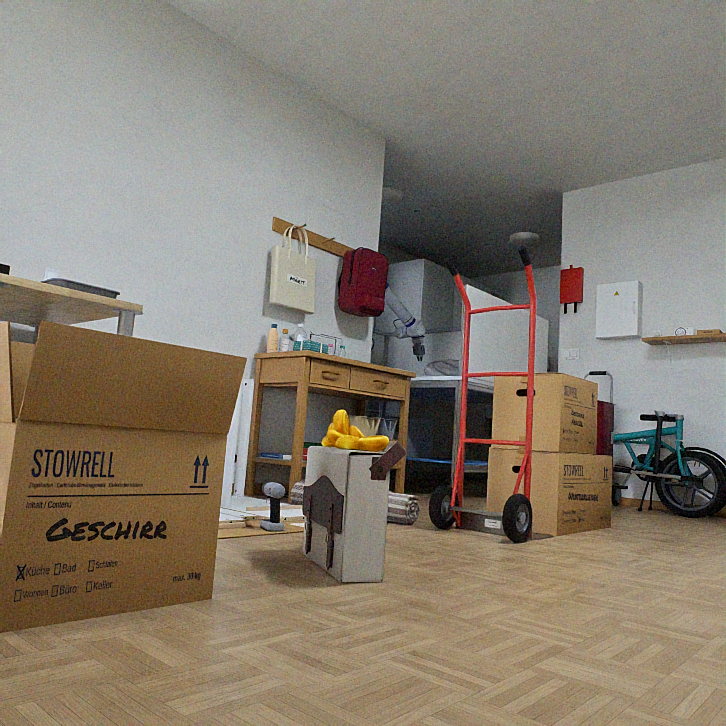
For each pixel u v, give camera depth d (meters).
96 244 2.762
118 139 2.856
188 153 3.136
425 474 6.106
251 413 3.346
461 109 3.878
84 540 1.030
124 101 2.884
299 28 3.209
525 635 1.113
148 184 2.963
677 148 4.160
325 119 3.891
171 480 1.156
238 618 1.097
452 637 1.073
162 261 3.006
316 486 1.662
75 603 1.015
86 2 2.760
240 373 1.241
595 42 3.151
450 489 2.479
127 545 1.086
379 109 3.947
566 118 3.893
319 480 1.642
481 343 4.076
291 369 3.194
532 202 5.248
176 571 1.156
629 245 4.585
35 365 0.958
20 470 0.960
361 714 0.744
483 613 1.245
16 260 2.509
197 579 1.189
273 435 3.488
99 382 1.037
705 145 4.092
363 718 0.734
